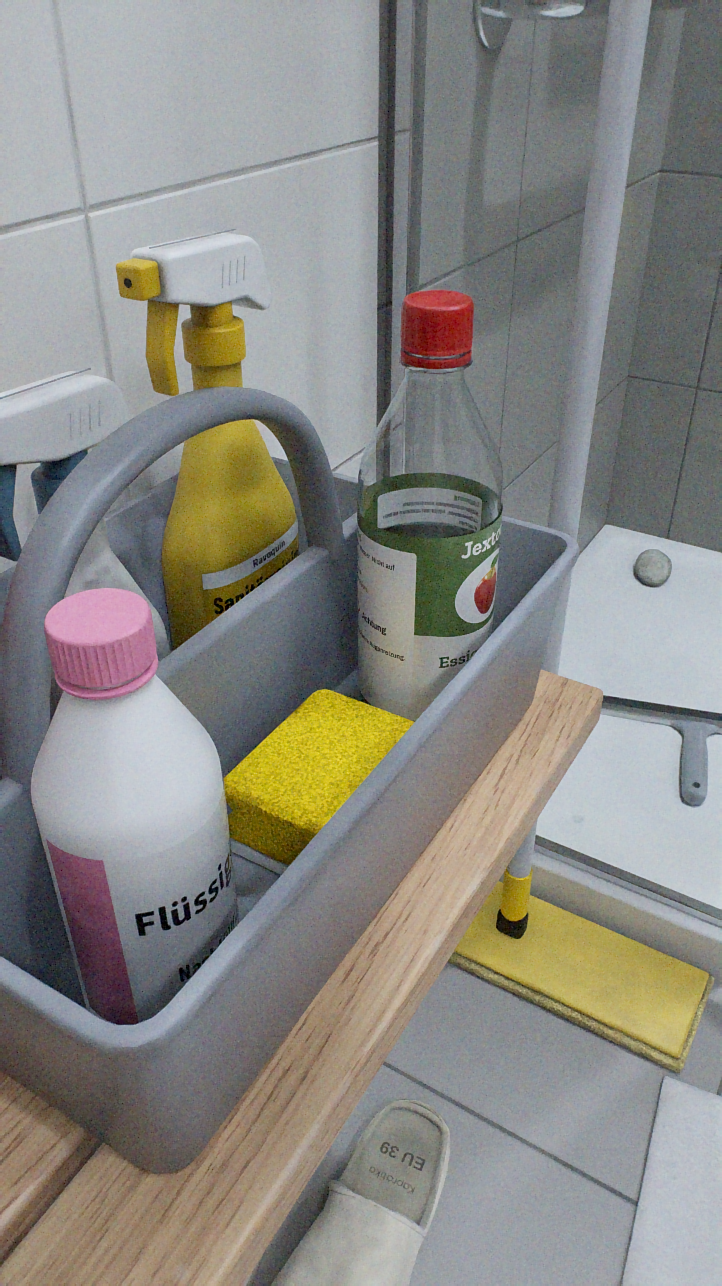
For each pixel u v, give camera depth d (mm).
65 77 493
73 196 519
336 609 579
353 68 697
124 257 562
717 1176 826
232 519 543
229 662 495
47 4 472
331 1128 394
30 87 477
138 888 338
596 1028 938
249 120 619
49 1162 372
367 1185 812
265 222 663
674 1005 947
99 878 334
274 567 581
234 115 606
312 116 673
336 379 800
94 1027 297
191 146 582
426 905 473
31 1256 345
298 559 540
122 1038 294
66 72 492
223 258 485
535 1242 790
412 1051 930
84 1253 345
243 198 636
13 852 396
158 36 536
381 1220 728
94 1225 353
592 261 635
